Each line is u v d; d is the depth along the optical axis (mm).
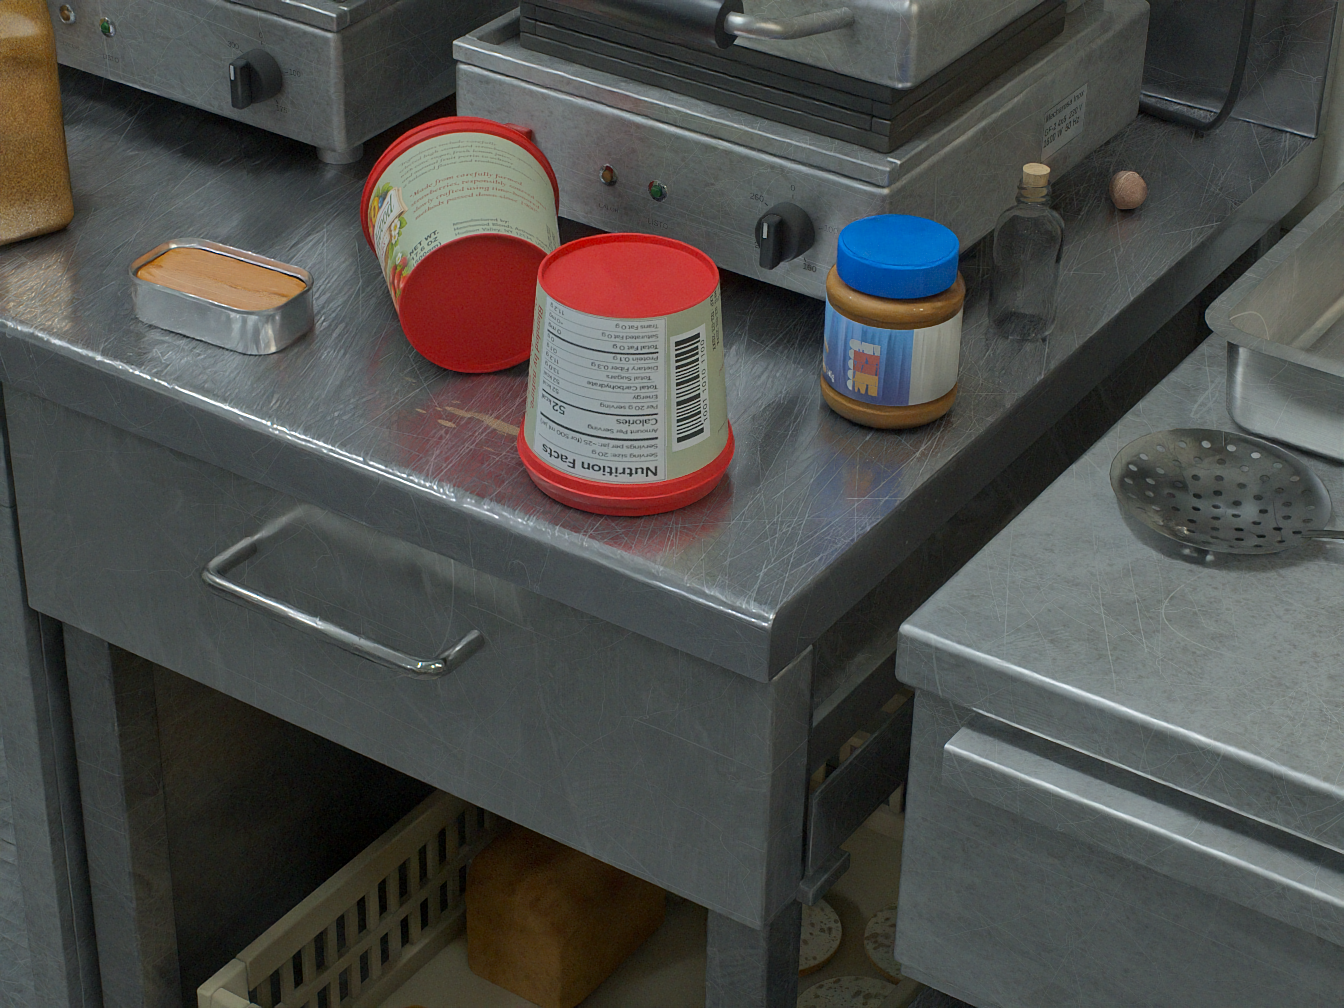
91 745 1820
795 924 1571
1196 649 1382
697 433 1463
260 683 1664
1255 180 1830
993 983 1489
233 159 1825
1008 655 1374
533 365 1469
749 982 1566
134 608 1700
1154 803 1353
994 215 1701
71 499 1688
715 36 1506
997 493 1721
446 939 2180
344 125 1770
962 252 1681
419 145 1604
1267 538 1457
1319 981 1366
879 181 1567
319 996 2160
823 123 1619
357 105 1774
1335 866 1317
